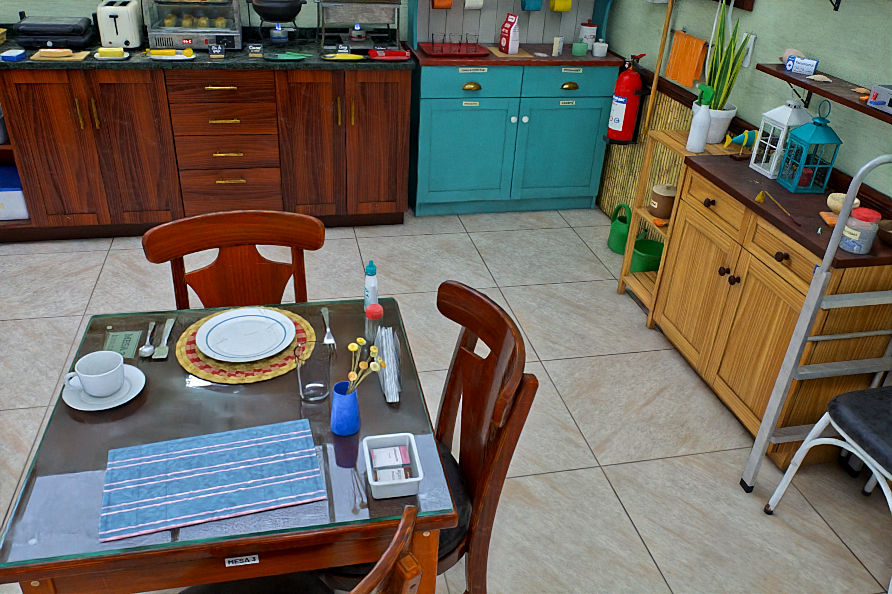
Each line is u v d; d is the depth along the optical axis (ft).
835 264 6.499
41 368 8.717
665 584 6.481
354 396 4.075
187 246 5.925
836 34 7.865
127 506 3.599
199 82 10.679
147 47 11.138
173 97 10.705
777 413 6.990
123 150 10.955
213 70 10.638
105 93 10.495
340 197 12.090
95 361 4.363
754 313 7.817
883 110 6.653
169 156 11.127
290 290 10.637
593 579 6.487
